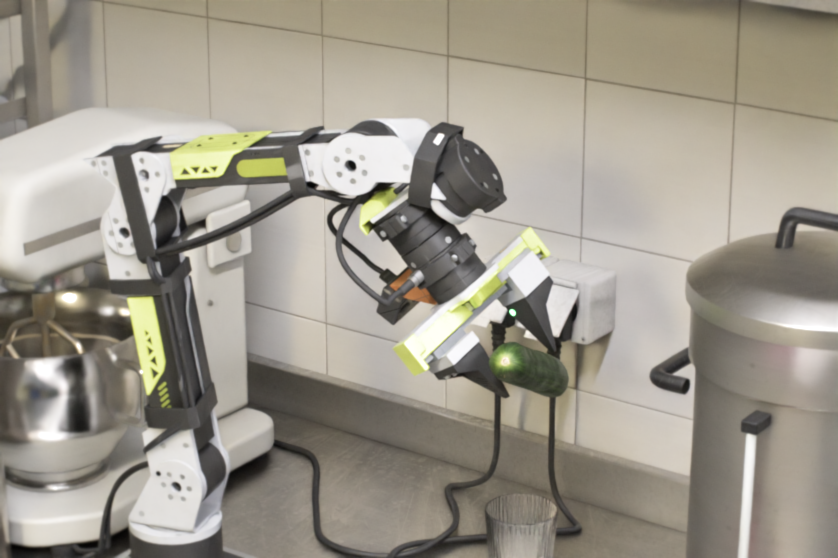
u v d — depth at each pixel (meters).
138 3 2.503
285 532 2.192
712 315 1.725
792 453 1.718
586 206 2.185
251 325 2.535
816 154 2.002
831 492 1.722
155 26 2.495
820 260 1.752
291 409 2.498
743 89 2.032
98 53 2.568
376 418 2.417
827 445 1.708
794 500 1.731
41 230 2.043
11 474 2.201
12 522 2.117
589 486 2.254
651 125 2.108
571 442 2.283
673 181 2.111
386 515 2.234
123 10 2.521
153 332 1.914
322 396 2.461
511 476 2.317
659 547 2.159
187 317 1.950
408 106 2.293
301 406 2.486
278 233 2.465
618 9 2.093
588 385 2.247
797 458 1.718
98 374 2.108
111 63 2.559
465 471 2.346
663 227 2.133
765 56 2.006
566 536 2.185
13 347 2.284
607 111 2.136
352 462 2.369
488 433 2.320
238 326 2.357
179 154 1.843
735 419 1.744
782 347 1.685
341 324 2.443
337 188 1.801
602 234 2.182
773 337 1.681
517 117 2.207
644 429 2.218
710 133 2.068
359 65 2.319
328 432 2.452
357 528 2.203
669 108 2.090
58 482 2.183
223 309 2.328
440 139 1.780
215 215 2.265
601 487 2.244
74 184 2.070
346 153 1.788
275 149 1.811
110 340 2.283
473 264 1.814
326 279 2.438
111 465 2.246
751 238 1.839
